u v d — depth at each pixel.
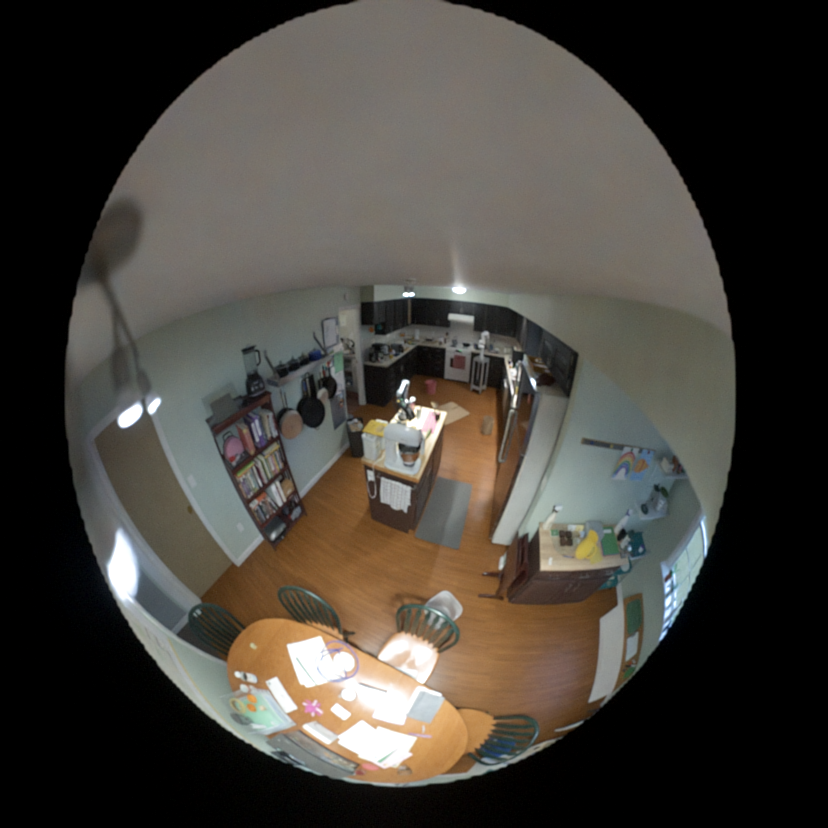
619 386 0.482
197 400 1.234
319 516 2.462
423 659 0.821
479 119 0.066
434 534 2.271
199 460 1.250
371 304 4.319
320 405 2.645
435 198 0.221
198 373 1.223
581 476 1.106
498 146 0.090
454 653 1.033
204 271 0.299
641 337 0.331
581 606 0.942
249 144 0.059
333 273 1.167
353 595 1.600
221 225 0.157
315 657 0.625
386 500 2.144
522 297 2.933
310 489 2.858
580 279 0.483
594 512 1.103
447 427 4.316
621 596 0.638
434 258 0.758
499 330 5.565
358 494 2.857
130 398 0.096
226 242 0.219
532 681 0.504
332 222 0.298
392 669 0.629
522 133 0.064
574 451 1.094
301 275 0.987
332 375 3.126
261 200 0.150
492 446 3.705
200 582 0.974
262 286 1.035
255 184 0.115
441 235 0.413
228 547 1.448
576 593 0.941
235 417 1.444
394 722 0.289
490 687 0.626
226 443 1.442
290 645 0.646
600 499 1.053
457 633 0.741
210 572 1.161
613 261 0.201
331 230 0.343
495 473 3.105
